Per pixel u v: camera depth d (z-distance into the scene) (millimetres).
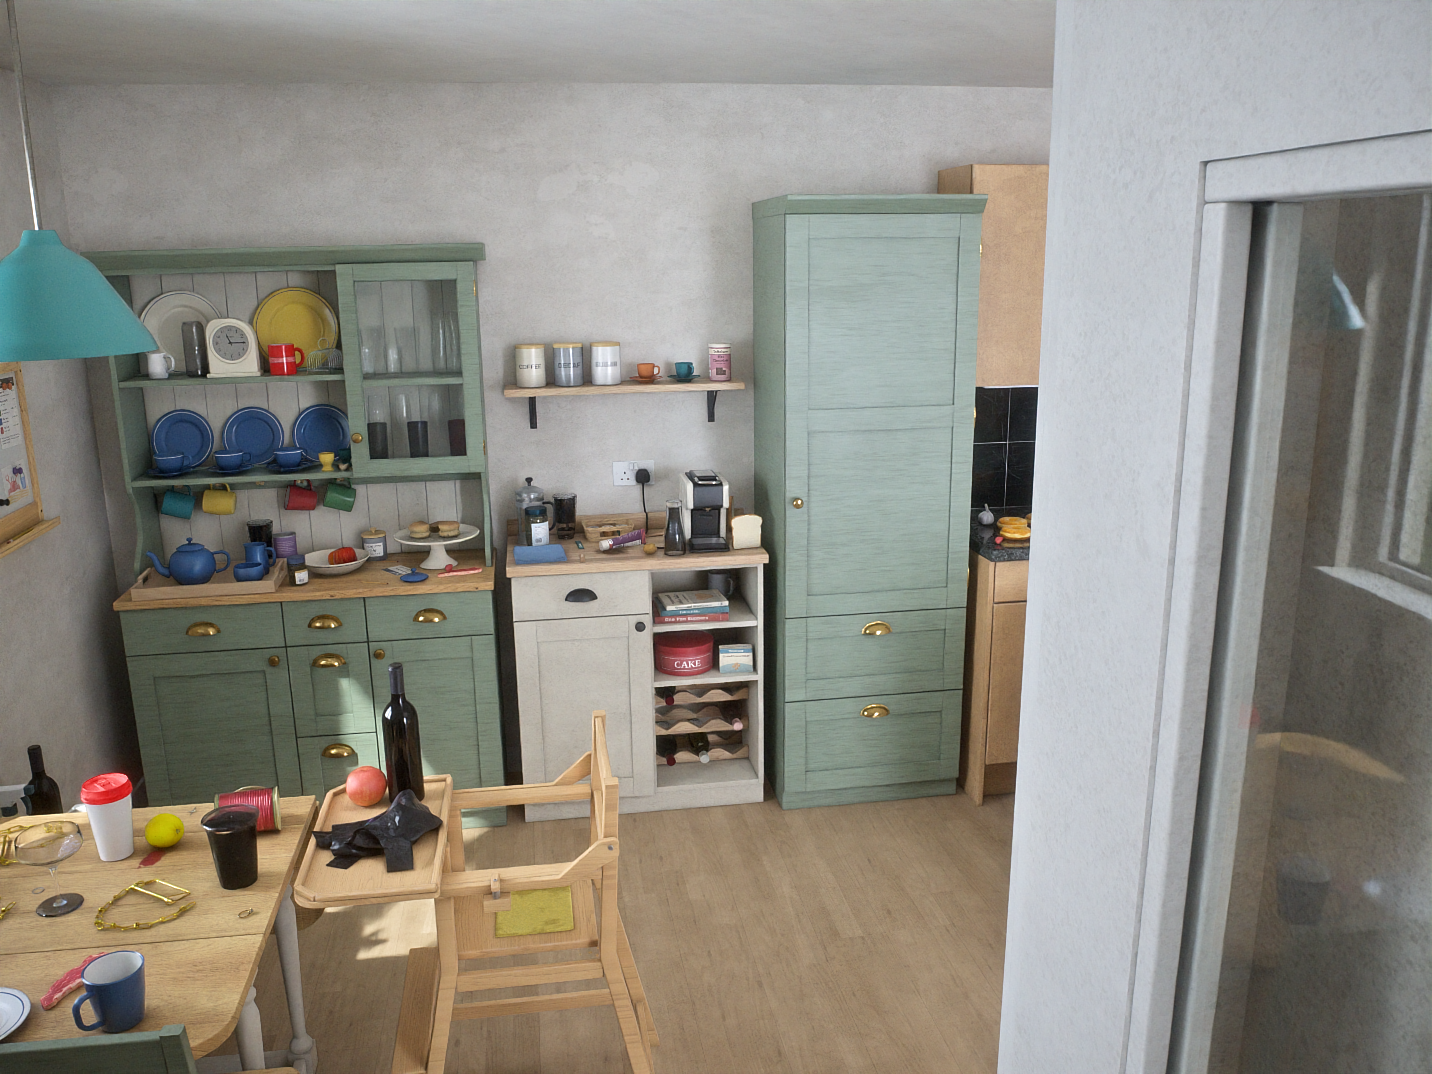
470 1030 2784
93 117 3487
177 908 1976
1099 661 486
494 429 3912
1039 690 552
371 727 3624
